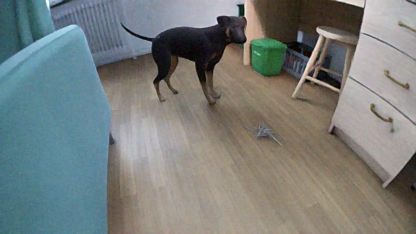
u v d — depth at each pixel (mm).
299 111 1008
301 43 1474
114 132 946
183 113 1043
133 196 650
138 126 975
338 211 541
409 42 332
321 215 543
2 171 130
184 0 1769
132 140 892
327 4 1069
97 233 332
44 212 191
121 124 997
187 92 1223
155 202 632
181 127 950
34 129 225
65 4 1295
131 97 1226
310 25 1317
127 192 663
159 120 1005
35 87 247
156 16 1779
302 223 533
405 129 433
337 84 1262
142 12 1696
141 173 735
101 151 533
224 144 844
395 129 477
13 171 152
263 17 1309
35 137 223
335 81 1302
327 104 1053
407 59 363
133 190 671
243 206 607
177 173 731
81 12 1388
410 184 534
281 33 1454
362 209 523
